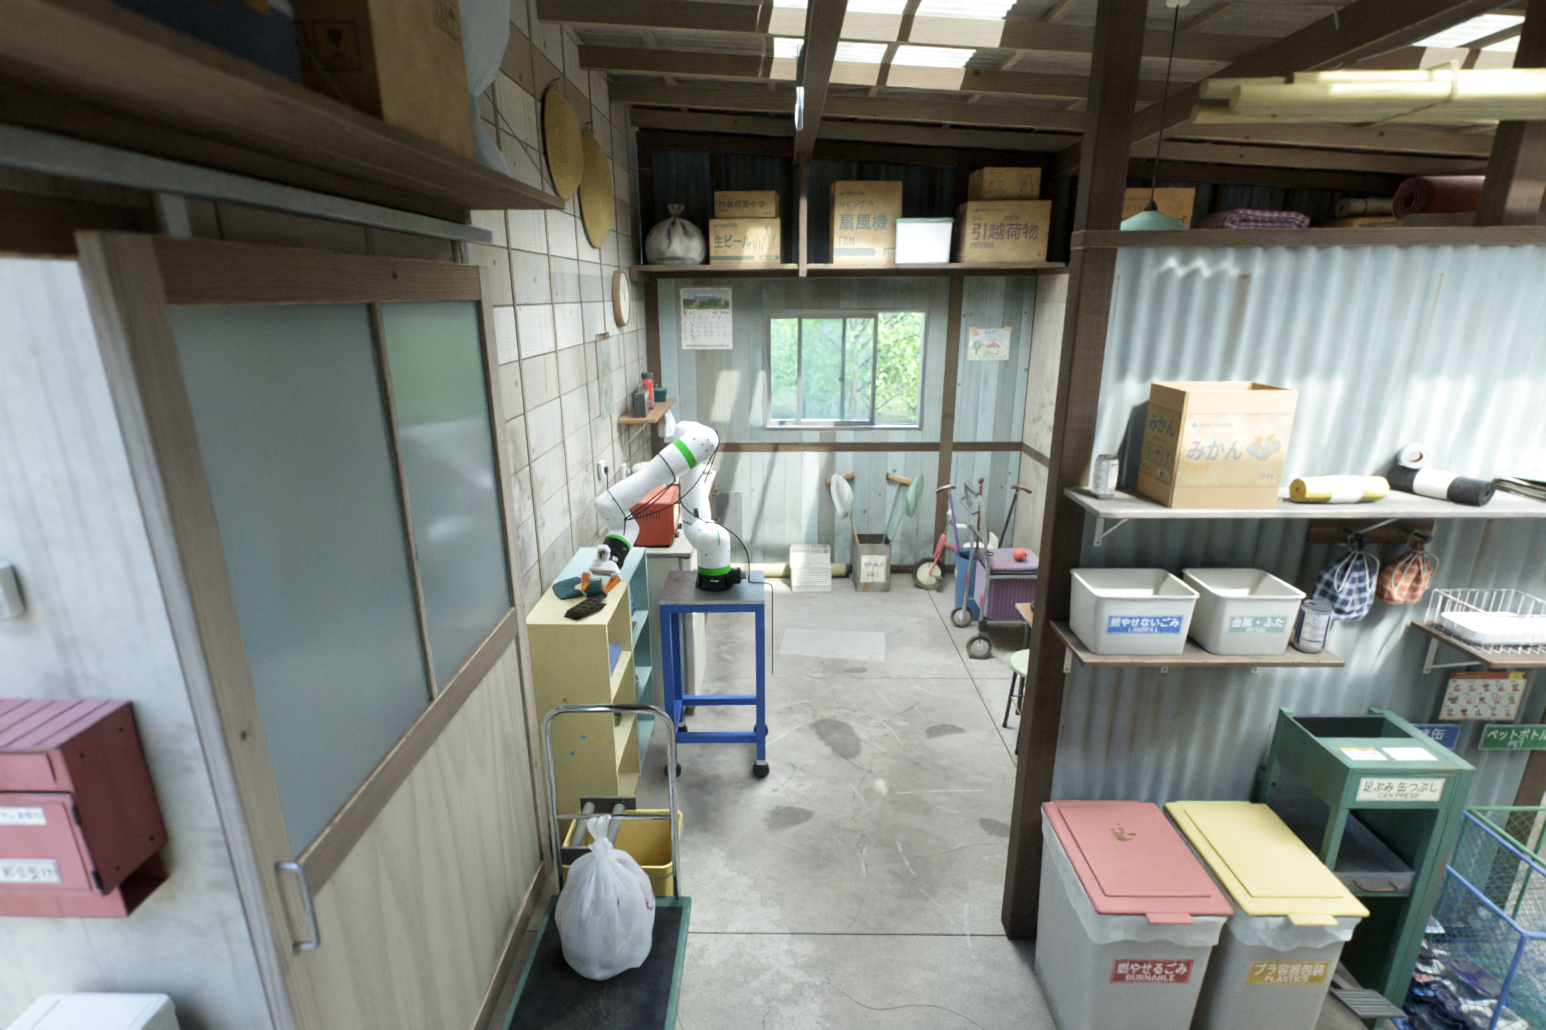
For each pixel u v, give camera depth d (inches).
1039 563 83.20
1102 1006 74.29
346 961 56.96
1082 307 72.60
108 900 52.27
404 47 47.84
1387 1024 83.76
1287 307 72.83
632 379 182.97
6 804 47.81
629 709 85.23
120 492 47.59
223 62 31.74
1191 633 77.15
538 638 102.94
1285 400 66.91
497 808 87.62
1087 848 77.28
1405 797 73.84
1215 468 68.77
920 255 176.79
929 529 215.07
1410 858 78.80
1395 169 180.89
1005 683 157.24
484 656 82.66
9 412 46.21
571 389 128.91
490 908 85.46
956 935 95.96
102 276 36.39
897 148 186.49
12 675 51.53
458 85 56.75
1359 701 84.51
